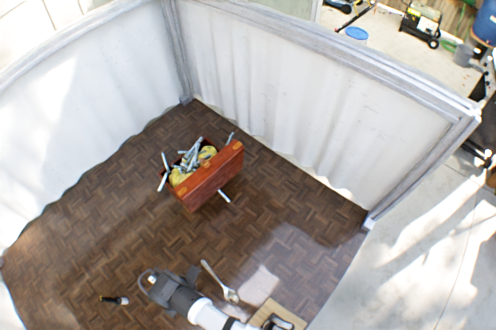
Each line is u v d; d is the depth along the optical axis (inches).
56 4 25.22
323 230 32.54
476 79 115.73
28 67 20.68
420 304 46.49
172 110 47.78
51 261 24.99
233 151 29.26
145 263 28.06
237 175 38.59
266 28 24.22
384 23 152.70
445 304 44.57
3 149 21.69
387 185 28.48
